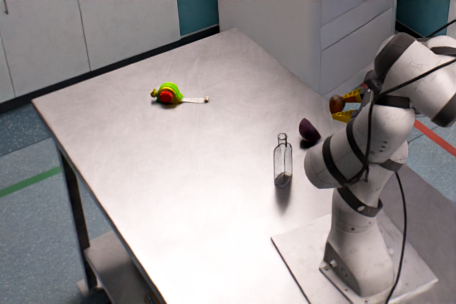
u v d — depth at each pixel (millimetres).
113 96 2435
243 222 1956
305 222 1960
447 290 1775
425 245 1898
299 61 3622
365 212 1703
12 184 3321
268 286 1776
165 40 4166
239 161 2166
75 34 3790
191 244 1886
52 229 3091
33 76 3736
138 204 2006
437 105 1408
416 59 1421
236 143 2237
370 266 1726
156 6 4035
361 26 3822
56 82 3833
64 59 3808
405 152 1681
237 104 2409
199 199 2027
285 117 2353
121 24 3940
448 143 3626
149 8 4011
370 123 1438
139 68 2581
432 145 3612
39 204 3216
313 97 2450
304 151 2211
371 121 1444
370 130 1440
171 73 2558
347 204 1700
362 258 1730
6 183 3326
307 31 3505
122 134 2265
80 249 2712
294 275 1794
